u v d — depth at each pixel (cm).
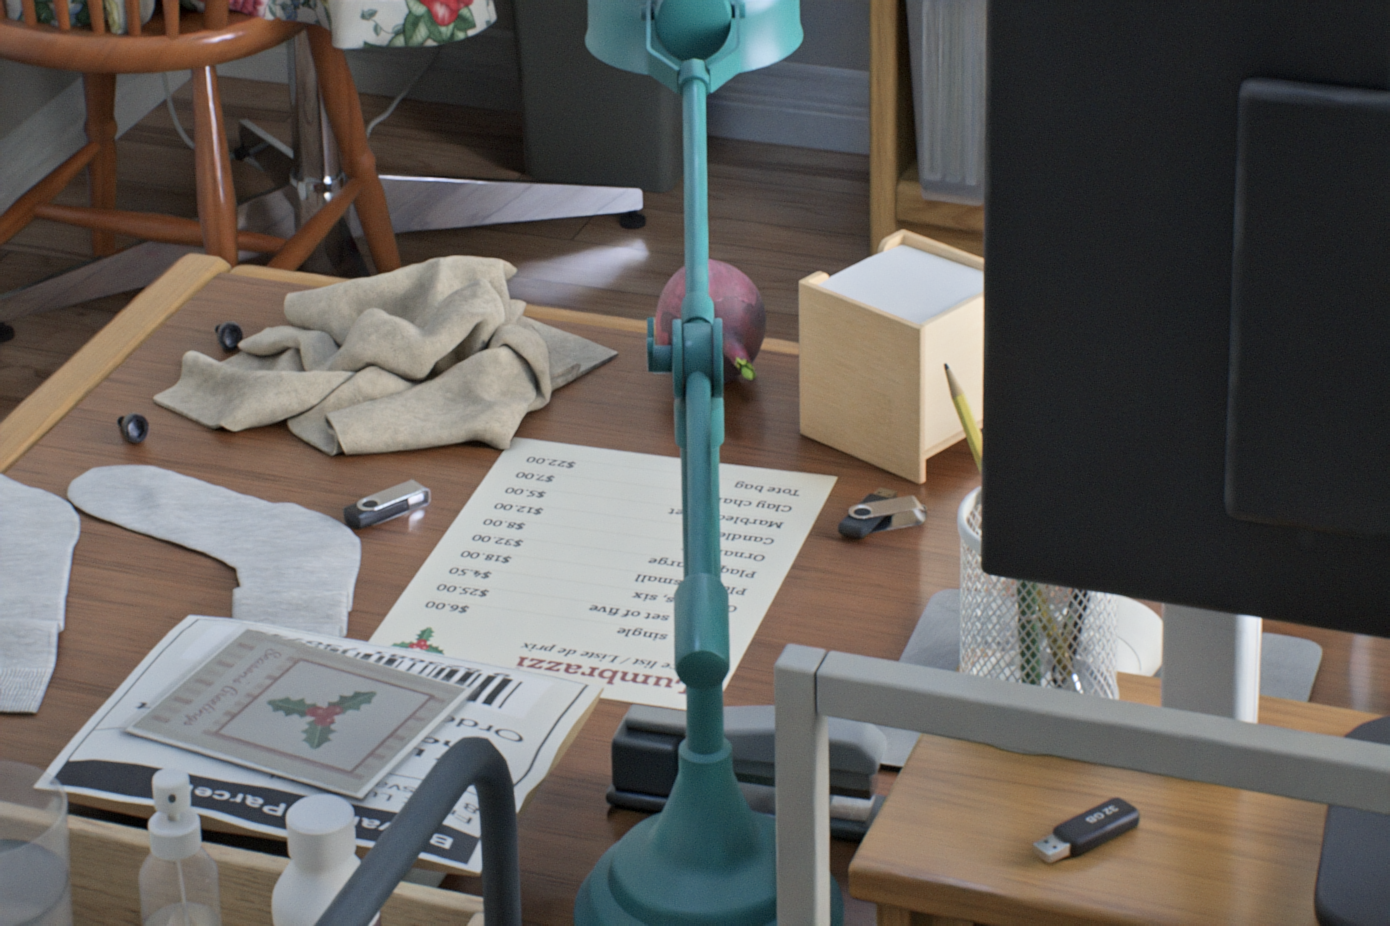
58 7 395.0
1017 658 192.2
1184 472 173.3
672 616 219.1
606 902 188.8
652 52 193.9
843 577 222.6
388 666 199.1
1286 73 164.8
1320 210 164.9
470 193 457.6
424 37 389.1
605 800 201.9
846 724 197.3
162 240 420.9
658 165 473.2
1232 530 173.4
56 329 445.3
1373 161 163.2
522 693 196.9
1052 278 172.3
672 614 219.3
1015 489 176.8
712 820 187.0
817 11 481.5
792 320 441.0
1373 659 212.3
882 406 233.0
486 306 244.0
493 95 501.4
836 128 484.6
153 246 446.0
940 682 164.2
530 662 214.9
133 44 392.6
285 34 400.2
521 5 470.9
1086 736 161.5
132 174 486.1
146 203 477.6
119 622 220.6
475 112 501.1
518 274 454.9
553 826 199.8
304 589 219.0
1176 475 173.5
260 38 397.0
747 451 237.3
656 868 187.9
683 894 186.4
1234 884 174.9
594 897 189.5
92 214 423.9
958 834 179.3
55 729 210.2
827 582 222.1
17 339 443.2
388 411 240.0
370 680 197.6
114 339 254.6
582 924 189.5
